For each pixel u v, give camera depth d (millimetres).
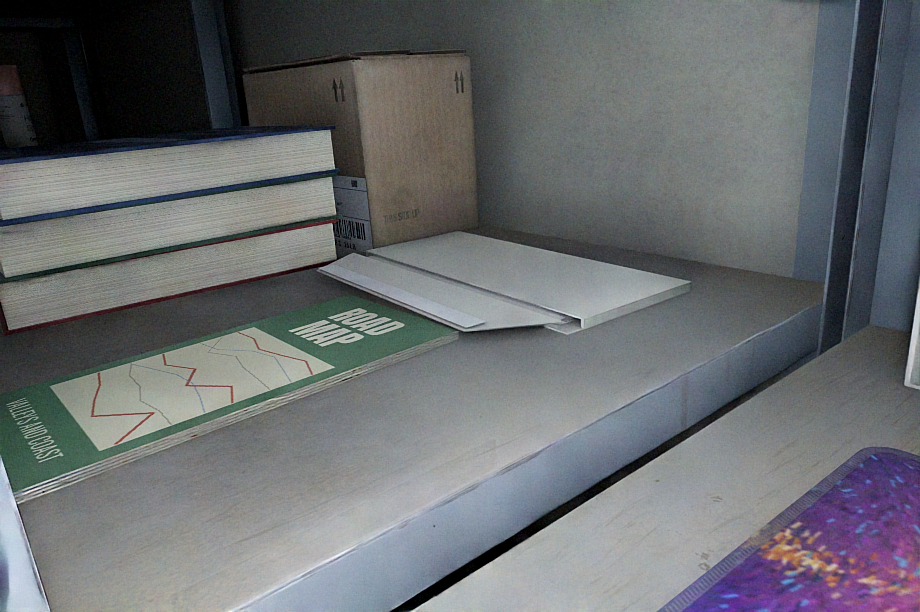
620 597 200
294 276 504
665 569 210
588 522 235
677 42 467
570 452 258
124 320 427
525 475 243
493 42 603
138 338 391
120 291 448
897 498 232
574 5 526
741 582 199
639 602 198
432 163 578
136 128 1553
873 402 304
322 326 376
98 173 408
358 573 203
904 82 351
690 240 498
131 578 192
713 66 451
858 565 203
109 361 358
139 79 1442
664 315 372
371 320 381
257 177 481
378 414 279
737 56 437
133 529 214
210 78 1016
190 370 326
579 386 293
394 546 210
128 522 218
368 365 322
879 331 382
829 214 396
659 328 354
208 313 429
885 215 373
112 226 428
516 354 332
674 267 462
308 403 294
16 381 340
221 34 1002
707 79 457
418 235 584
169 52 1258
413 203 574
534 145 596
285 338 361
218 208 470
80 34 1654
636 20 487
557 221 597
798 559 207
